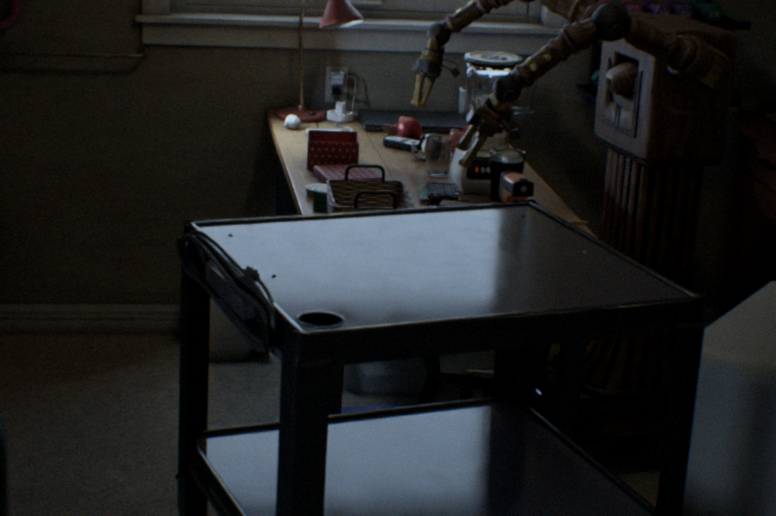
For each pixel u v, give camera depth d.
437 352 2.211
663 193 4.166
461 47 4.967
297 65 4.924
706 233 5.296
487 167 4.057
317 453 2.179
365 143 4.571
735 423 2.654
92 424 4.387
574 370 3.741
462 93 5.027
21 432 4.311
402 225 2.675
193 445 2.668
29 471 4.080
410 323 2.185
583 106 5.098
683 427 2.421
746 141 5.124
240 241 2.534
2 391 4.579
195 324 2.677
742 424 2.647
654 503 4.095
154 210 5.000
